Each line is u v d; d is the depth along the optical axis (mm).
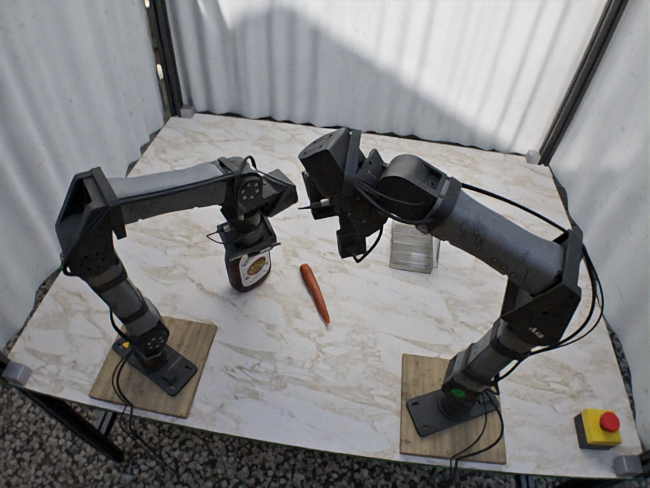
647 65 941
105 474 1286
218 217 1151
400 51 1269
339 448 757
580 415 790
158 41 1275
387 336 930
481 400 802
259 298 978
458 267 1082
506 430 794
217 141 1396
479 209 484
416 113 1436
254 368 857
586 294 1044
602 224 1067
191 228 1116
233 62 1370
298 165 1332
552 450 767
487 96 1336
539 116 1352
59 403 952
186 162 1309
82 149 1044
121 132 1210
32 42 789
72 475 1270
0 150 764
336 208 550
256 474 1335
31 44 786
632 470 705
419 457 753
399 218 471
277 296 985
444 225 480
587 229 1177
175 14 1258
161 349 778
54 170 943
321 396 826
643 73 957
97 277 574
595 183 1135
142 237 1082
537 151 1427
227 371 848
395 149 1428
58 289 951
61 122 934
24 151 827
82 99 993
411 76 1319
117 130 1188
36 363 820
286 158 1353
